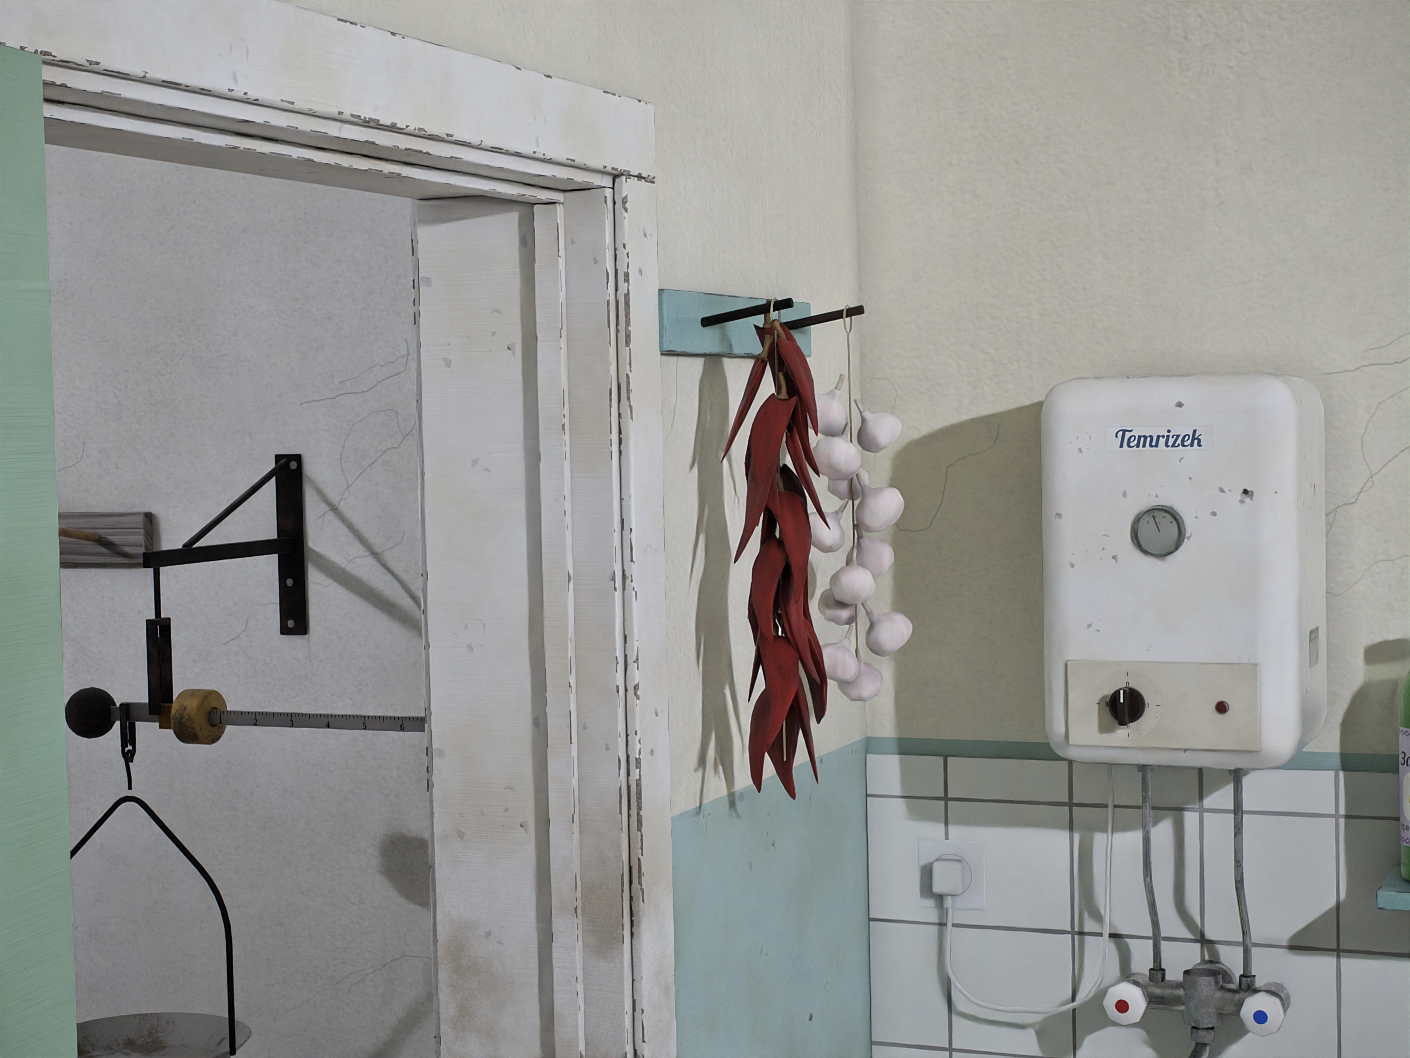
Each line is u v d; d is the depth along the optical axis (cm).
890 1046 284.1
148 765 325.2
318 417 311.6
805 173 264.9
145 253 320.8
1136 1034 272.3
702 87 237.7
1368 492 259.8
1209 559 241.5
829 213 272.2
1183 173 265.8
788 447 227.9
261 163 190.7
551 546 219.6
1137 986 264.0
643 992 221.2
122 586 325.2
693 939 235.3
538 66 204.3
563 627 219.6
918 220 278.1
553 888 221.5
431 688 226.8
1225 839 267.1
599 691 219.9
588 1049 222.3
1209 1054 269.1
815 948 267.5
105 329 324.0
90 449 326.1
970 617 278.3
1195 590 242.3
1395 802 259.6
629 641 219.7
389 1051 312.6
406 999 311.1
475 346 223.0
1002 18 272.9
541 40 204.8
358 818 312.5
